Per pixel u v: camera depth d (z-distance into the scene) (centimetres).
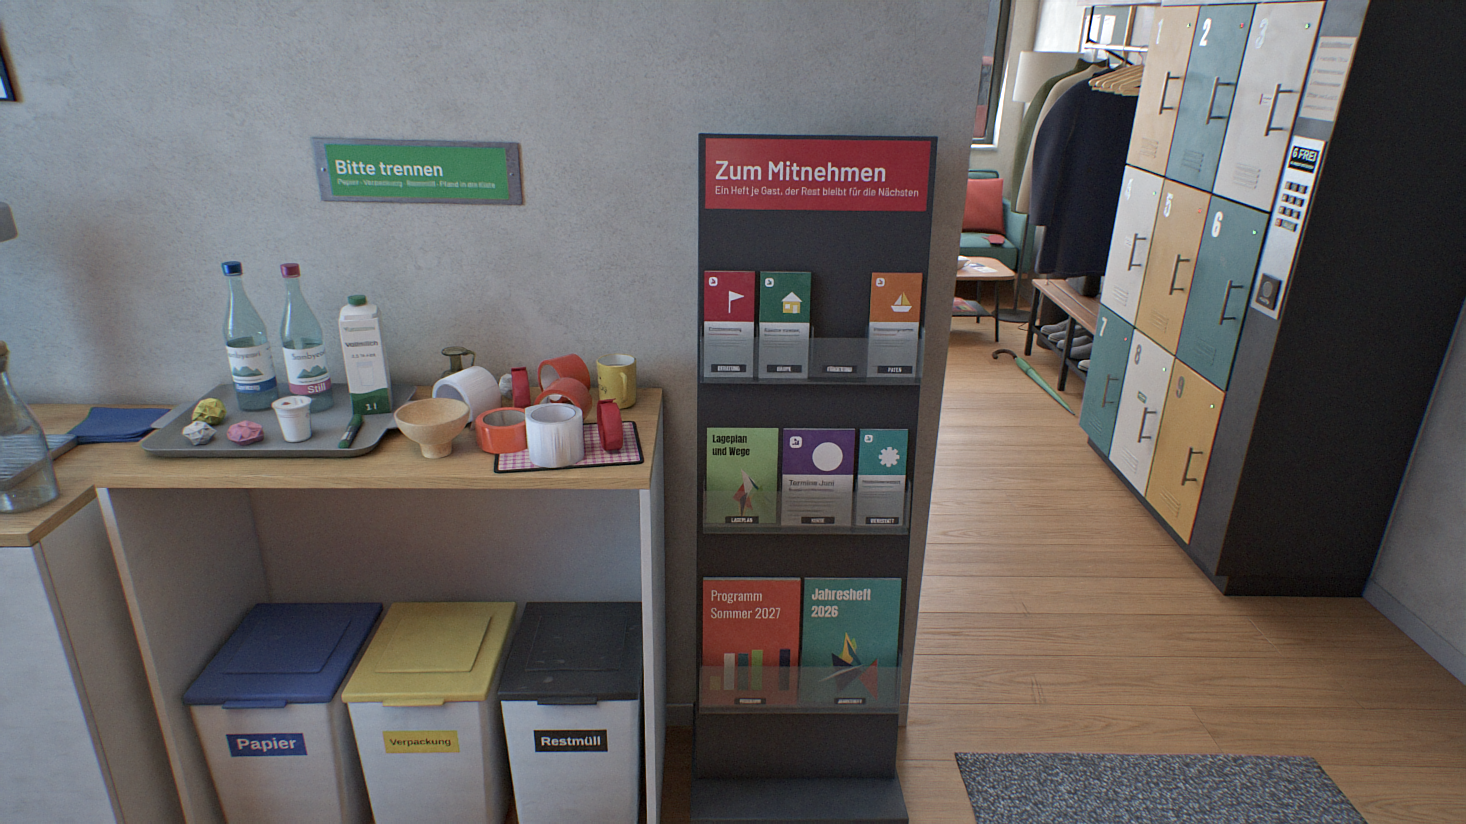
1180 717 251.1
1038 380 476.5
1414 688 265.1
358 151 185.2
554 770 196.1
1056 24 579.9
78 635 167.7
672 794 222.4
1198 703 256.4
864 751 213.1
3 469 171.2
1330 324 268.0
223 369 202.9
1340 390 276.1
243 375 185.6
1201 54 312.6
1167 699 257.5
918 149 178.8
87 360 201.5
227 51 178.3
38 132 183.4
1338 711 255.2
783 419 192.2
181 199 188.7
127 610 181.2
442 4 175.7
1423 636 281.3
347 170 186.6
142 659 186.1
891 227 182.6
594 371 204.9
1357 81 242.5
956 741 240.5
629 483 166.4
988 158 649.0
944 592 302.8
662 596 215.1
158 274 194.6
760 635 203.2
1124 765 233.8
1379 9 236.0
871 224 182.3
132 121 182.9
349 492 214.1
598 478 165.9
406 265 194.8
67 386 203.7
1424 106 245.4
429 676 191.5
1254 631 287.4
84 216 189.7
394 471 166.5
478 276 196.0
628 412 193.2
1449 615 272.7
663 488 215.4
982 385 476.8
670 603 229.1
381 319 188.2
